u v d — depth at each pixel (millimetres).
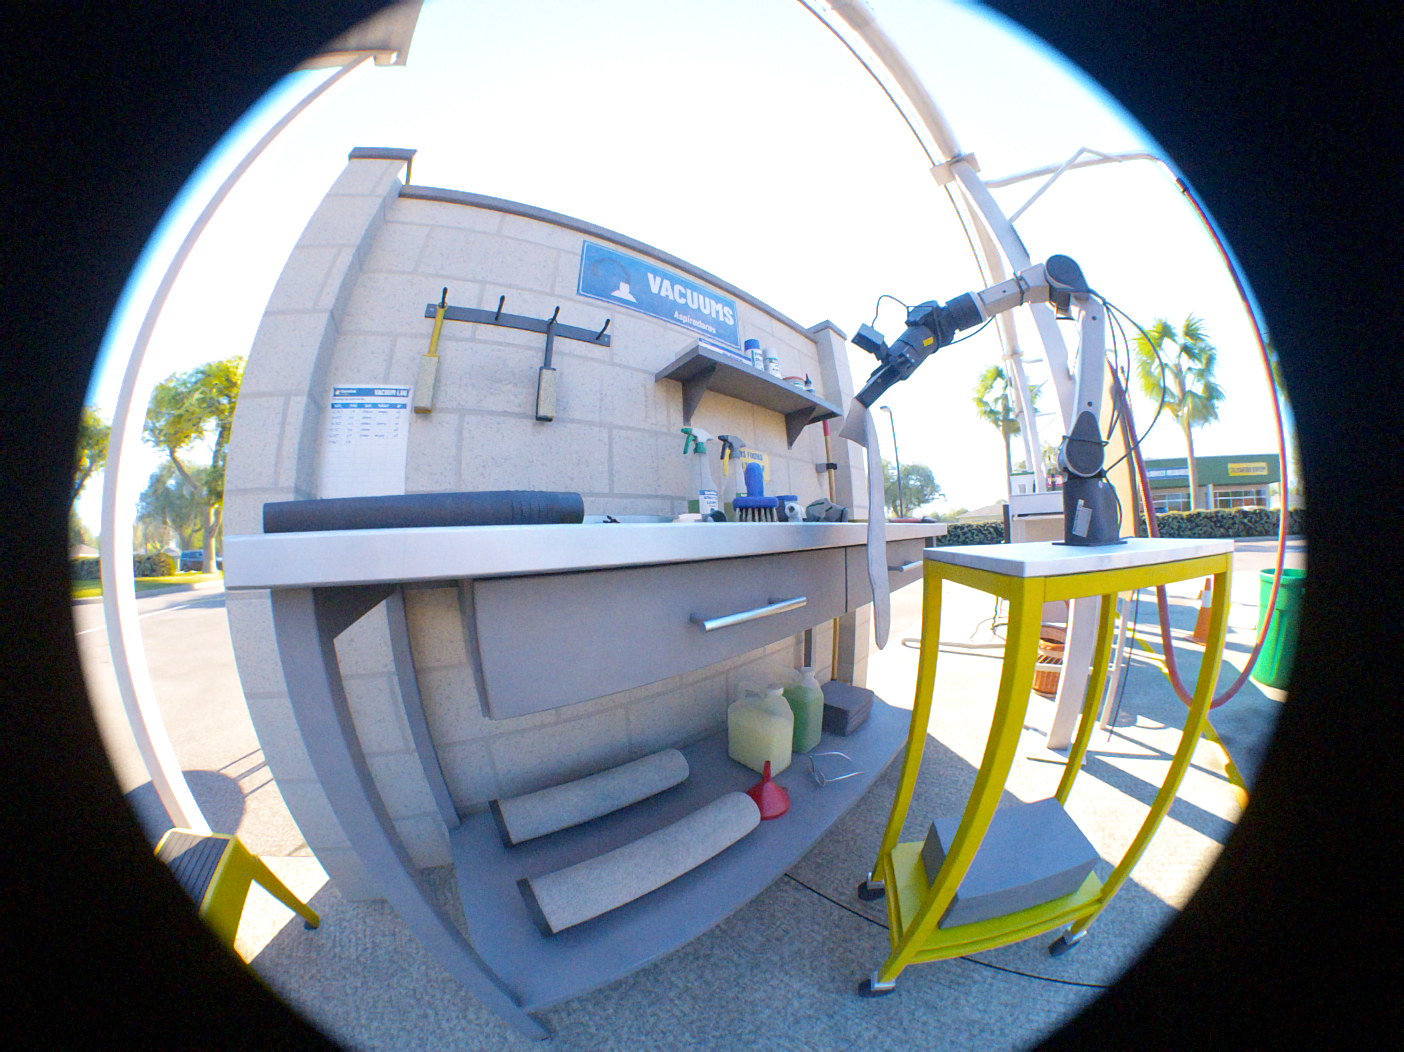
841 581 567
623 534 283
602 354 930
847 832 737
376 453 577
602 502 932
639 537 292
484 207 653
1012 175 604
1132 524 395
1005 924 186
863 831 725
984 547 414
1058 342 689
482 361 723
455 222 613
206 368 4208
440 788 559
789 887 579
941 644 2064
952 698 1379
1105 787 423
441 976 226
